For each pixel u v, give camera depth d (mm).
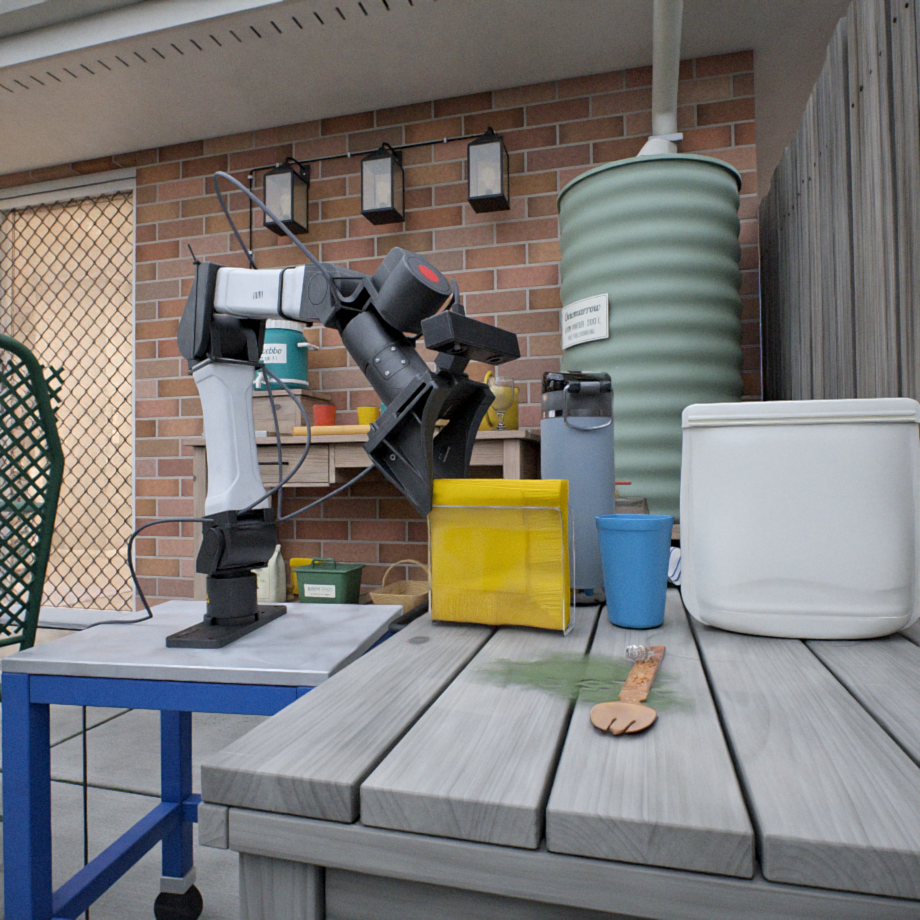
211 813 326
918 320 970
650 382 1734
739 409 587
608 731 364
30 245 3169
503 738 356
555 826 281
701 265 1739
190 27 2108
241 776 322
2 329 3287
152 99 2515
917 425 559
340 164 2652
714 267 1754
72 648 751
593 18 2088
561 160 2416
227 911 1051
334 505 2637
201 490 2228
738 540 571
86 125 2694
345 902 323
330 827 309
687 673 466
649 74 2337
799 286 1703
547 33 2161
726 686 437
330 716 391
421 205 2558
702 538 590
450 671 477
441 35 2166
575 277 1882
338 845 307
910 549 552
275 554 2326
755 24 2117
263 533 829
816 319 1535
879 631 541
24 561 796
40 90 2438
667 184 1737
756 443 581
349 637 794
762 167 3140
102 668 694
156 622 881
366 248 2616
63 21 2194
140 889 1107
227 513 796
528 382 2437
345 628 840
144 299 2894
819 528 557
